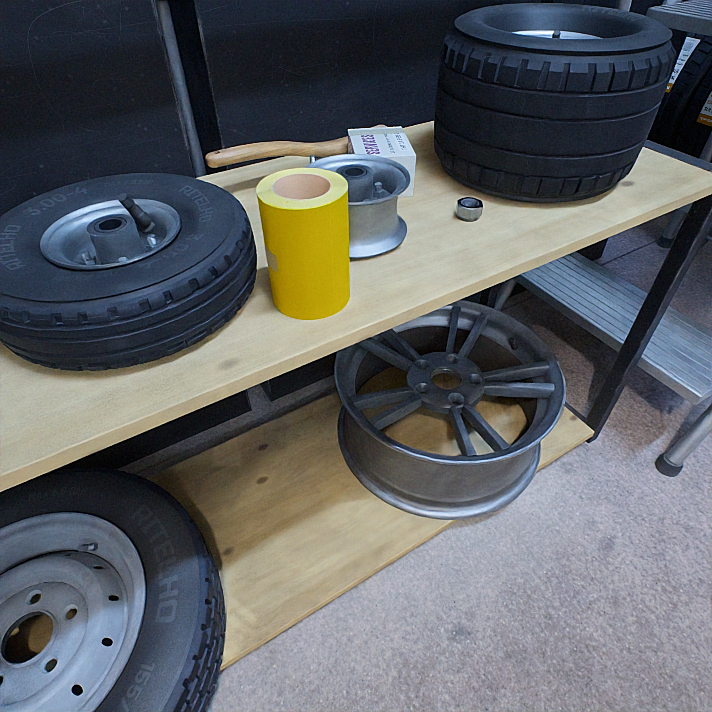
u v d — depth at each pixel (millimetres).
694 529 974
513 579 907
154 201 501
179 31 758
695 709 764
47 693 635
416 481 919
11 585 745
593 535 966
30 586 760
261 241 580
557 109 545
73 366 410
